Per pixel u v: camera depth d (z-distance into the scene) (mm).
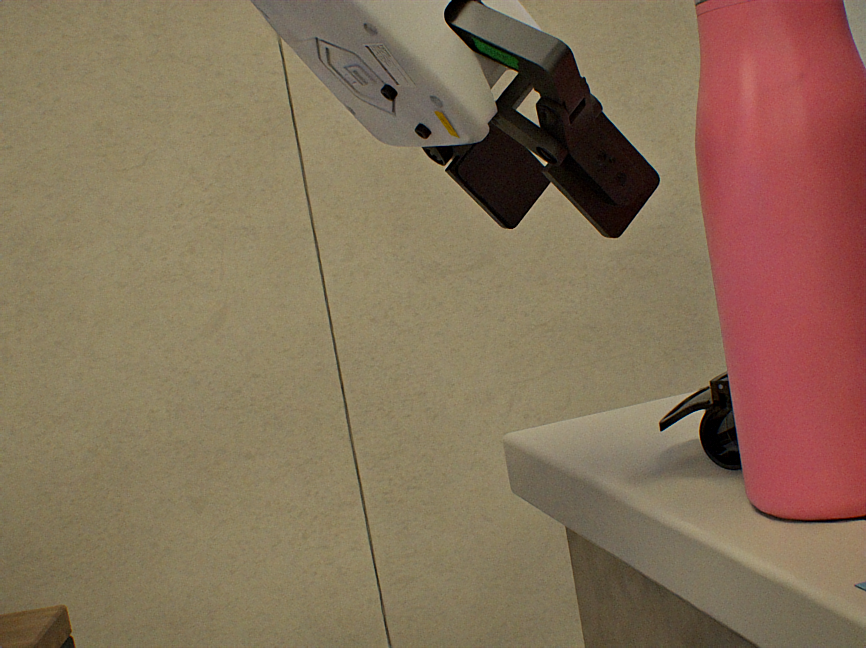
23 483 1285
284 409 1340
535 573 1410
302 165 1333
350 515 1361
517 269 1387
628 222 518
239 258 1321
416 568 1380
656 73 1411
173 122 1300
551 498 690
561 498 673
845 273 475
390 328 1360
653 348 1427
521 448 730
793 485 491
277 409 1338
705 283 1436
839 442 481
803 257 475
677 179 1423
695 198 1428
